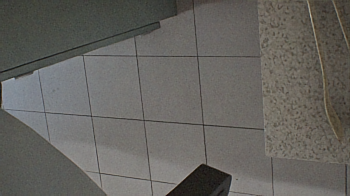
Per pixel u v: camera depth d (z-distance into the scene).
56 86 1.771
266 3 0.459
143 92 1.605
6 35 0.925
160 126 1.609
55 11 1.034
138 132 1.656
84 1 1.112
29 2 0.971
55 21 1.036
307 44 0.452
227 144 1.513
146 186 1.701
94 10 1.144
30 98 1.846
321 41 0.445
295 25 0.452
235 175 1.529
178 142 1.594
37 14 0.991
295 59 0.461
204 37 1.456
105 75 1.658
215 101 1.494
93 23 1.143
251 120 1.456
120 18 1.232
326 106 0.448
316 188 1.417
